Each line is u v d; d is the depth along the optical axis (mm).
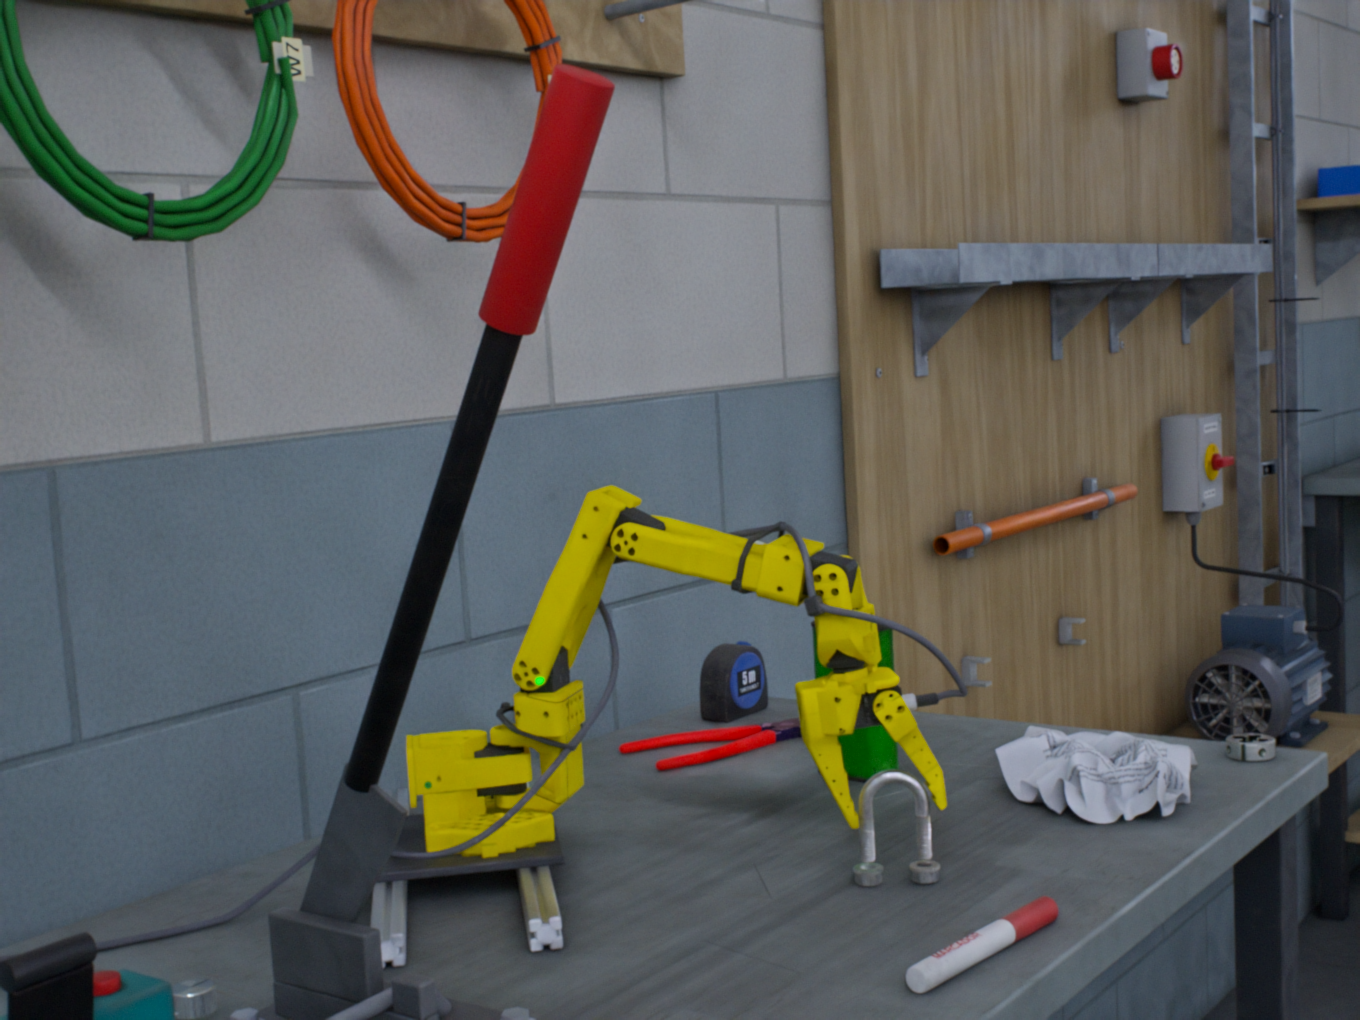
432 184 1505
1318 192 3426
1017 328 2386
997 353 2339
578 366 1667
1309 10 3441
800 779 1419
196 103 1305
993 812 1297
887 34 2087
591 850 1259
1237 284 3015
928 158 2175
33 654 1205
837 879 1164
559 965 1036
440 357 1518
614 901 1145
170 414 1292
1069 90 2505
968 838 1237
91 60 1232
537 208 777
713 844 1257
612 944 1066
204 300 1315
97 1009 781
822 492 2025
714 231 1842
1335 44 3583
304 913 941
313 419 1403
